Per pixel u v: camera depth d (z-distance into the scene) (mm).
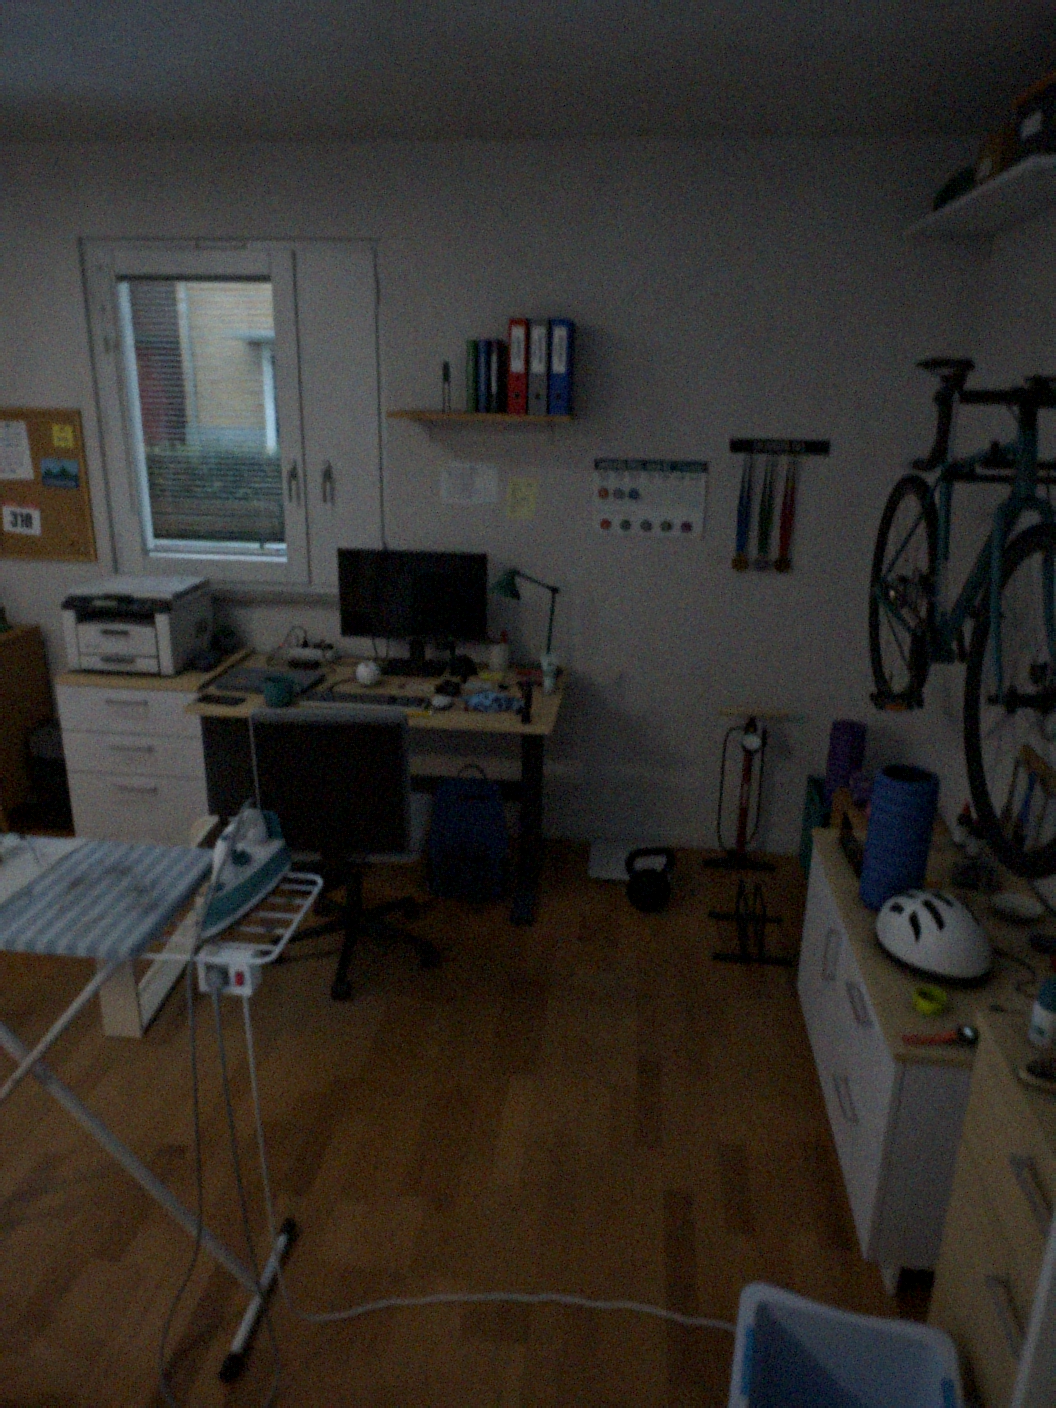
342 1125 2445
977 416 3093
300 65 2515
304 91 2747
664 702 3771
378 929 3119
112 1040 2739
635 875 3415
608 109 2875
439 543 3686
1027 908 2333
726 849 3812
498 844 3451
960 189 2837
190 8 2132
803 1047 2762
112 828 3593
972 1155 1583
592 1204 2225
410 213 3355
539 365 3221
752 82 2590
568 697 3809
